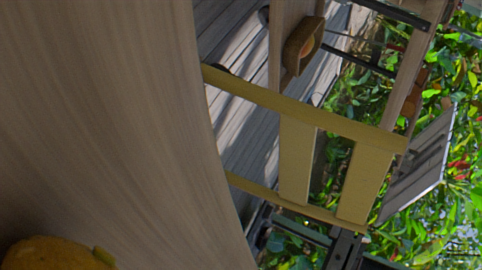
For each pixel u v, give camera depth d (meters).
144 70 0.091
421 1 3.317
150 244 0.109
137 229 0.099
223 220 0.192
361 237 2.645
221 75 0.620
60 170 0.057
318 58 3.397
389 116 1.404
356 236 2.669
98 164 0.074
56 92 0.054
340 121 0.645
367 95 5.922
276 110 0.632
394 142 0.652
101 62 0.070
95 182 0.073
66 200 0.060
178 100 0.116
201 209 0.157
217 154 0.163
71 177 0.062
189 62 0.117
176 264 0.136
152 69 0.095
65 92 0.058
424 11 1.211
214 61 1.534
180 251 0.139
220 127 1.802
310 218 2.633
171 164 0.120
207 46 1.430
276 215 3.091
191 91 0.124
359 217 0.846
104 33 0.069
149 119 0.099
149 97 0.097
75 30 0.058
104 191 0.078
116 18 0.072
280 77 1.560
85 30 0.061
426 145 3.731
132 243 0.096
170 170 0.120
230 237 0.212
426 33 1.147
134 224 0.097
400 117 6.987
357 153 0.691
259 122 2.406
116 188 0.085
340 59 4.270
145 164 0.101
